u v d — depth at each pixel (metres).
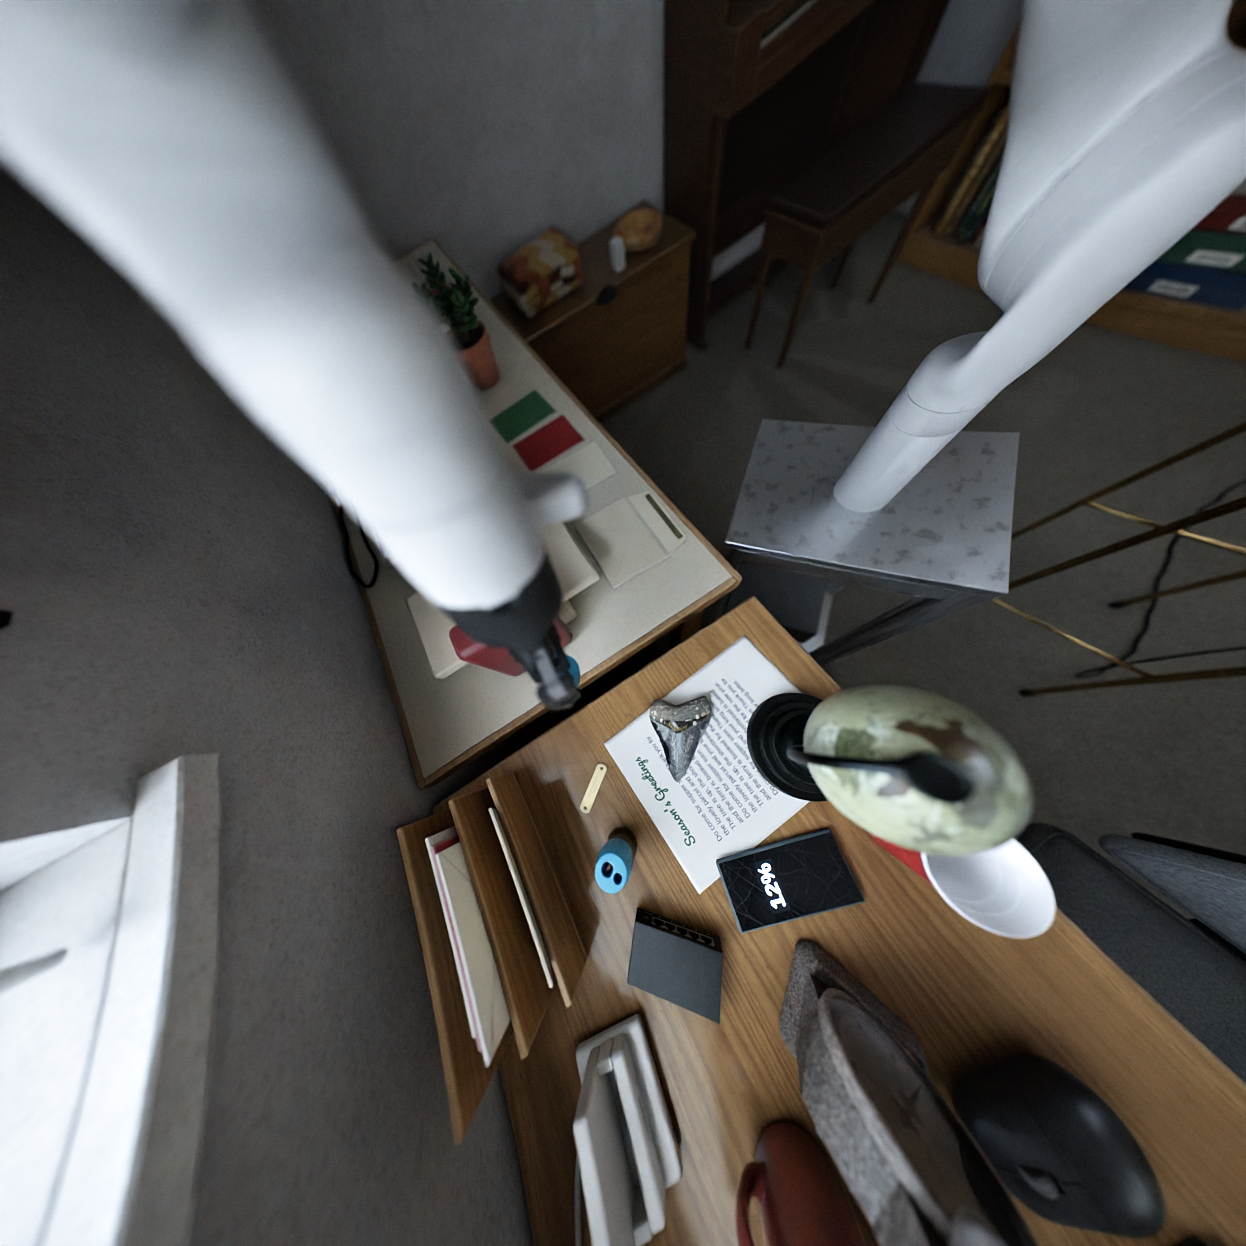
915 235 1.621
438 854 0.315
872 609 1.154
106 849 0.243
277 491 0.592
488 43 1.062
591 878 0.392
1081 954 0.313
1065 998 0.307
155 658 0.310
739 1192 0.268
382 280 0.090
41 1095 0.200
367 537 0.650
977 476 0.520
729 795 0.396
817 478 0.570
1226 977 0.487
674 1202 0.306
